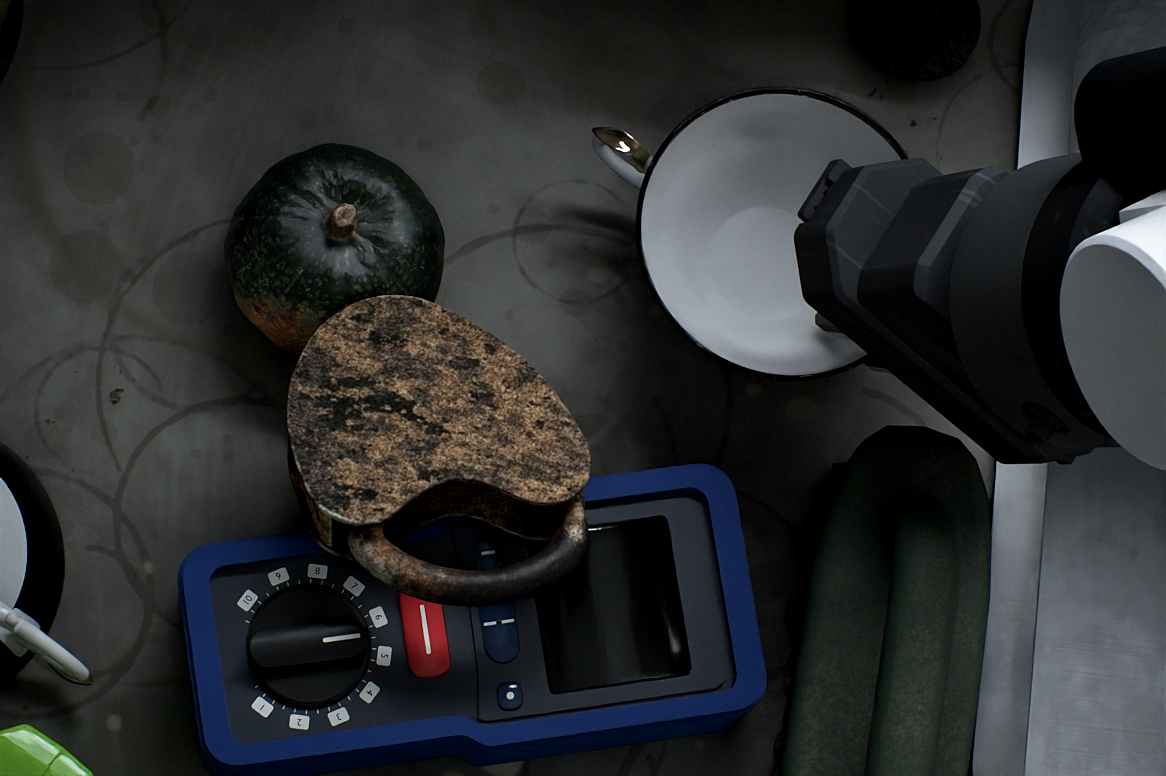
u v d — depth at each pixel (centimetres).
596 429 105.2
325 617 97.9
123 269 104.6
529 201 106.9
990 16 110.6
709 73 108.8
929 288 91.5
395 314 98.9
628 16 108.9
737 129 104.4
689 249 104.8
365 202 101.3
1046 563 127.1
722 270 105.6
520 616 98.8
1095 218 84.0
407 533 97.7
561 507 97.3
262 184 101.7
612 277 106.5
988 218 89.2
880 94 109.4
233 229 101.8
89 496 102.6
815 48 109.5
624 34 108.8
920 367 96.0
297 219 100.6
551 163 107.3
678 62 108.7
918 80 108.6
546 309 106.0
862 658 99.5
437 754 100.6
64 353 103.6
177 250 105.0
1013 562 105.5
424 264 101.6
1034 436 88.2
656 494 100.4
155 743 100.8
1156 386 77.7
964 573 100.6
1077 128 85.1
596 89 108.1
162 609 101.9
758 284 105.6
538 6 108.6
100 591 101.8
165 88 106.3
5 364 103.3
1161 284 75.8
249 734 96.9
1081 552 127.3
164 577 102.2
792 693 99.8
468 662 98.3
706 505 100.5
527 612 98.8
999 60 110.2
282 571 98.3
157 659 101.5
